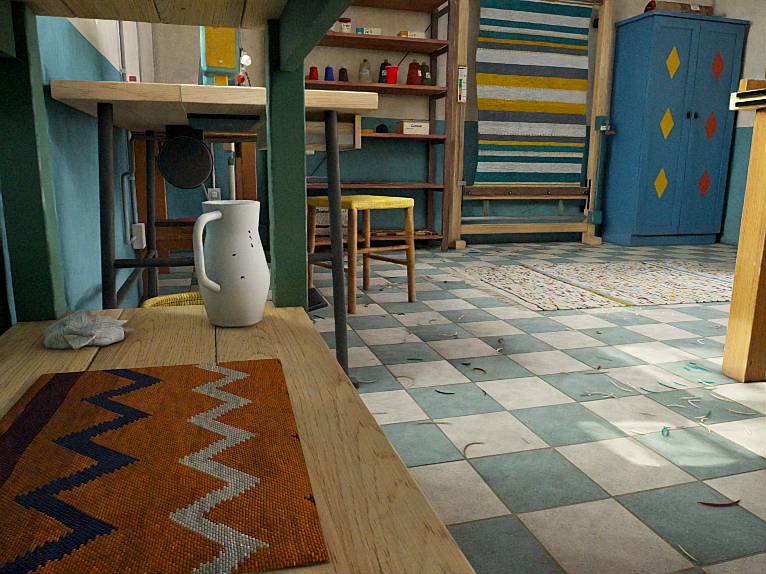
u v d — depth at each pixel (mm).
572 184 4585
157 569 345
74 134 1460
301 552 363
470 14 4231
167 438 514
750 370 1615
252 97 1281
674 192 4544
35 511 401
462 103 4186
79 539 372
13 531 379
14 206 876
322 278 3116
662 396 1520
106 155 1277
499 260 3794
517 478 1110
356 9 4001
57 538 372
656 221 4550
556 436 1287
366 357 1815
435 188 4249
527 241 4737
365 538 385
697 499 1041
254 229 887
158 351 772
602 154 4769
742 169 4607
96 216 1687
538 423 1353
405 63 4170
